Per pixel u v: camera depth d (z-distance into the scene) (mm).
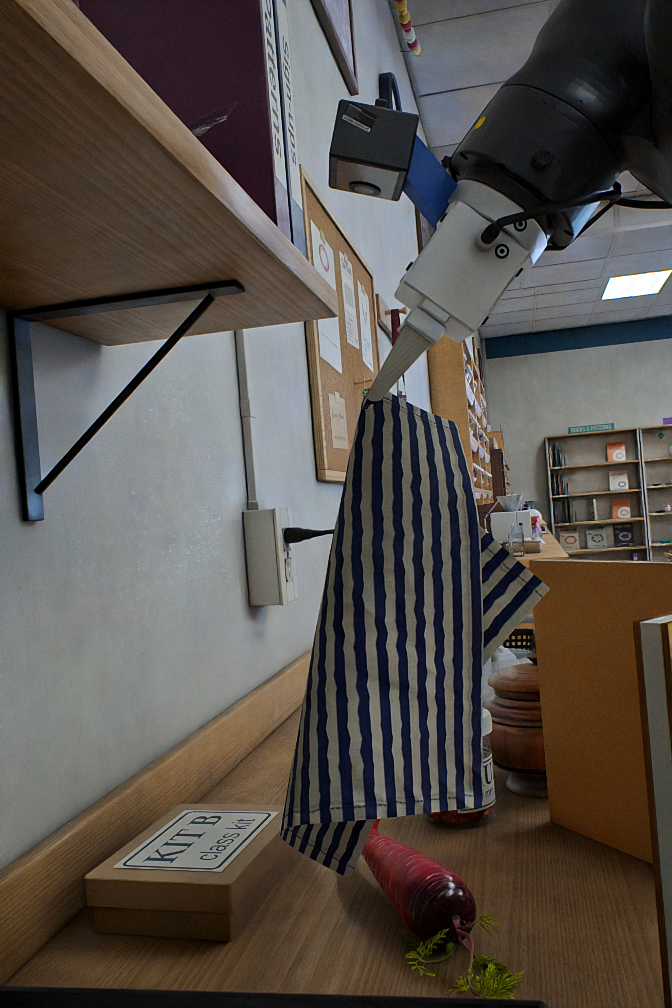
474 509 539
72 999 423
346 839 562
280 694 1147
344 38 2105
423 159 512
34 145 359
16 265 515
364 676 498
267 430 1244
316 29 1850
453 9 3400
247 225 483
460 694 521
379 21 2974
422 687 509
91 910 627
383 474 521
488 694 1112
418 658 511
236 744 967
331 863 554
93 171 390
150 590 819
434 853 680
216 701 962
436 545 524
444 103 4193
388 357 520
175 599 874
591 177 494
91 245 490
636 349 9984
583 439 10101
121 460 781
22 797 593
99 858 655
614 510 9910
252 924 586
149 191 418
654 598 611
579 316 9509
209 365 1028
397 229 3000
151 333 725
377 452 523
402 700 502
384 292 2553
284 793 857
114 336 725
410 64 3793
